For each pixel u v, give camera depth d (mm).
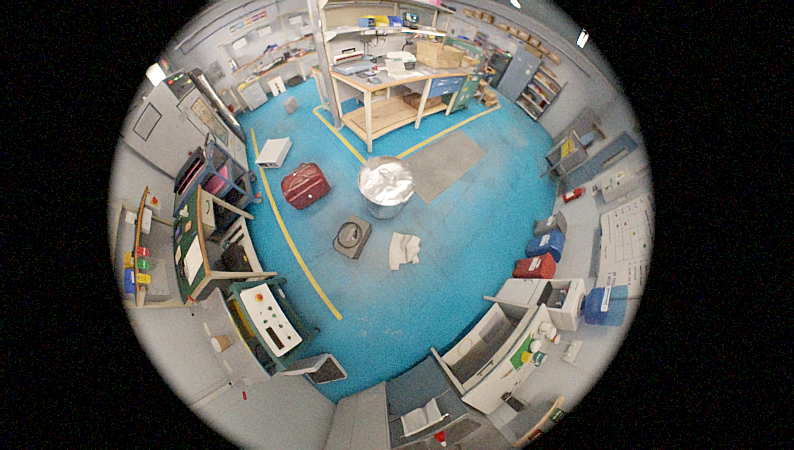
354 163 1650
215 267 899
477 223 1467
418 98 1714
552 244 938
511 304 805
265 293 723
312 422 376
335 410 661
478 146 1838
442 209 1505
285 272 1256
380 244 1381
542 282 742
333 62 978
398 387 734
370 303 1209
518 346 433
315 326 1105
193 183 621
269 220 1414
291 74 2431
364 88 913
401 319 1165
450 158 1722
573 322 275
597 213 560
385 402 607
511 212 1526
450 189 1583
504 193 1608
